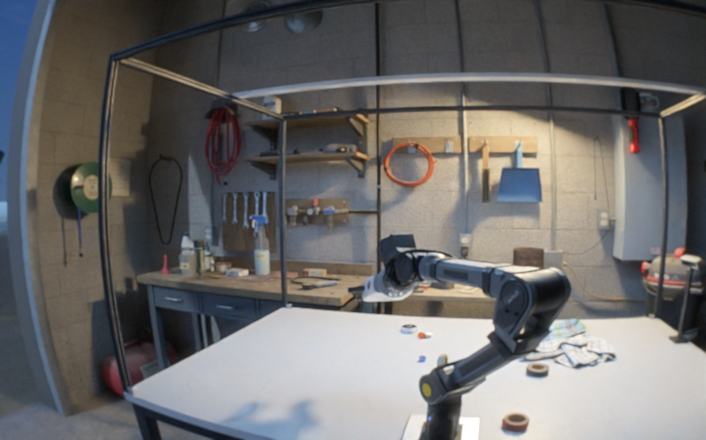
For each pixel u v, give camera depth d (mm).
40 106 1579
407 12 2006
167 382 880
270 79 2258
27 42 1558
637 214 1613
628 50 1679
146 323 2548
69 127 1876
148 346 2269
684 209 1532
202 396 829
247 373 986
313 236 2243
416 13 1993
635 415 639
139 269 2514
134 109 2391
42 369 1648
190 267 2076
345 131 2152
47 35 1506
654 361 886
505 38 1874
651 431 561
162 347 2057
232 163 2362
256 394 867
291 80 2221
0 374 1886
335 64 2142
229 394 855
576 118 1810
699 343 1645
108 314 776
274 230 2297
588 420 666
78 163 1976
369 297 879
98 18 1908
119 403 1955
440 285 1723
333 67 2146
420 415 753
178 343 2597
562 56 1797
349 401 850
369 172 2131
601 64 1737
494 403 805
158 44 696
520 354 495
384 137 2096
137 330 2453
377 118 2058
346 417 774
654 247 1594
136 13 2221
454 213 2024
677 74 1600
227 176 2283
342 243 2199
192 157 2445
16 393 1717
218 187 2399
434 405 650
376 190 2127
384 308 2053
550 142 1860
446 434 614
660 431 550
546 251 1859
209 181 2416
